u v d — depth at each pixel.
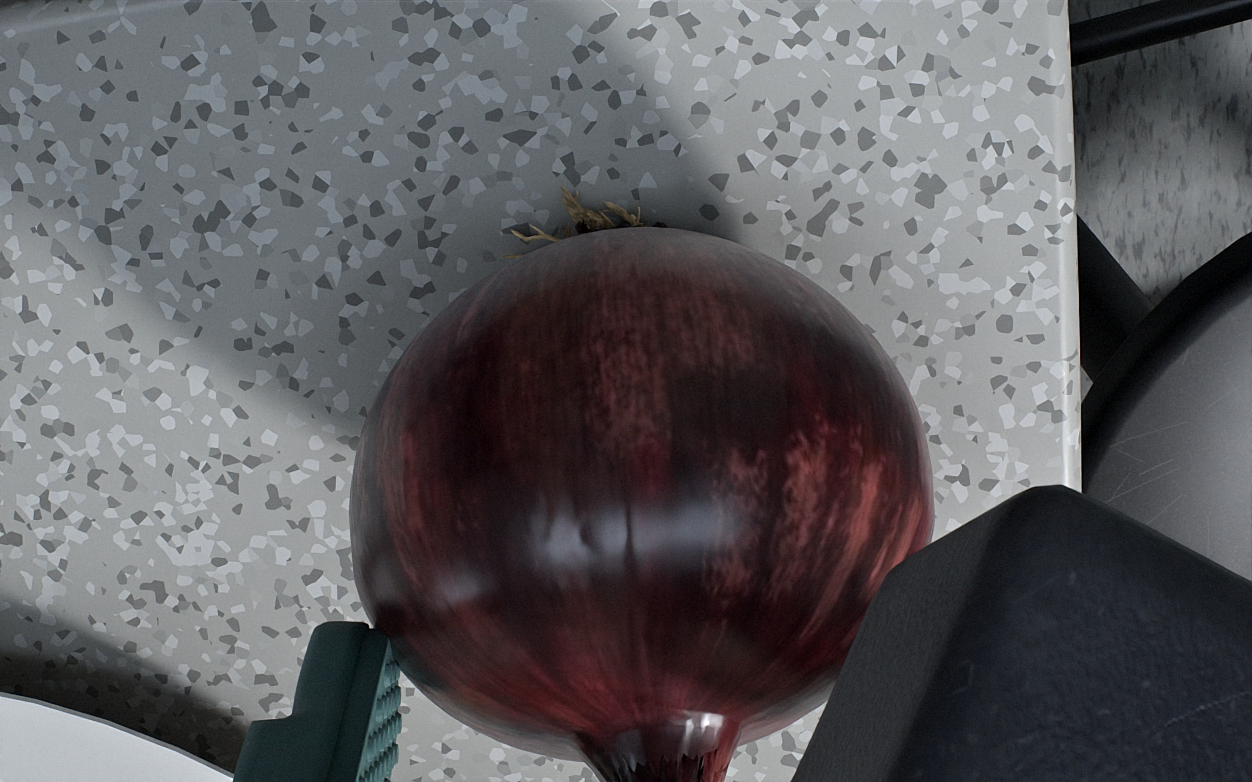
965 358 0.288
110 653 0.318
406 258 0.283
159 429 0.298
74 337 0.291
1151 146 1.039
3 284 0.287
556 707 0.233
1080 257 0.702
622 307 0.230
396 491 0.233
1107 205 1.056
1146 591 0.082
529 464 0.222
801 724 0.319
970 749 0.079
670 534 0.219
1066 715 0.080
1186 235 1.062
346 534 0.305
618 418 0.221
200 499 0.303
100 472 0.302
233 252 0.284
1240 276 0.594
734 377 0.225
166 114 0.274
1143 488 0.627
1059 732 0.080
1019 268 0.281
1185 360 0.605
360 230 0.281
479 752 0.324
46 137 0.276
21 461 0.301
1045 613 0.081
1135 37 0.845
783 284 0.240
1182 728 0.081
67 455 0.301
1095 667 0.081
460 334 0.237
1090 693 0.080
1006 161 0.273
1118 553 0.082
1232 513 0.632
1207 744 0.081
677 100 0.271
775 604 0.225
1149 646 0.081
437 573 0.228
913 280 0.282
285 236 0.282
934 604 0.088
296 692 0.233
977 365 0.288
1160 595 0.082
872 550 0.232
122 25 0.268
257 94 0.272
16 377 0.294
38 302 0.288
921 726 0.081
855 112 0.271
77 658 0.319
